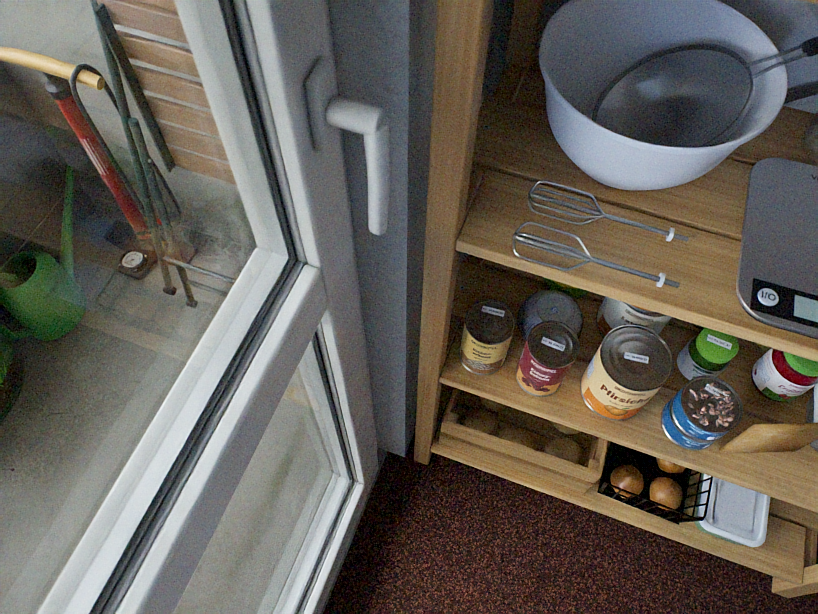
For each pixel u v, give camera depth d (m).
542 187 0.712
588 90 0.753
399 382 1.059
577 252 0.632
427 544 1.325
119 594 0.453
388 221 0.687
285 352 0.566
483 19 0.450
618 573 1.303
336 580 1.289
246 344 0.546
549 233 0.681
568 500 1.263
